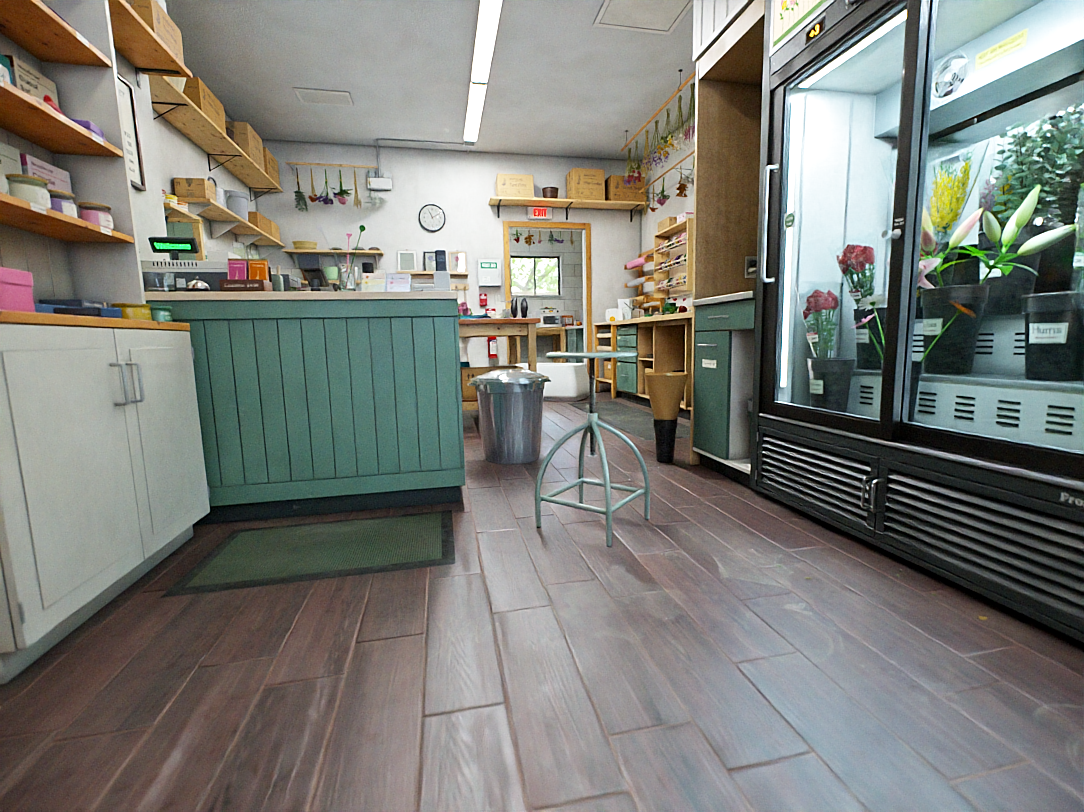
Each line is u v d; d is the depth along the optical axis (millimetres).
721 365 2381
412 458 2081
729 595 1343
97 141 1540
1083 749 828
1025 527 1159
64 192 1454
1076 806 730
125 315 1516
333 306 1936
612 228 6243
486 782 792
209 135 3907
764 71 1969
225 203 4081
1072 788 759
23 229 1477
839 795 756
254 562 1606
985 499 1248
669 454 2756
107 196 1671
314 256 1982
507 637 1177
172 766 836
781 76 1878
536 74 4131
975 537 1267
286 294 1889
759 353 2087
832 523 1738
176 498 1638
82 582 1203
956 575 1324
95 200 1665
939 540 1369
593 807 746
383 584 1449
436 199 5758
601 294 6317
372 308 1968
